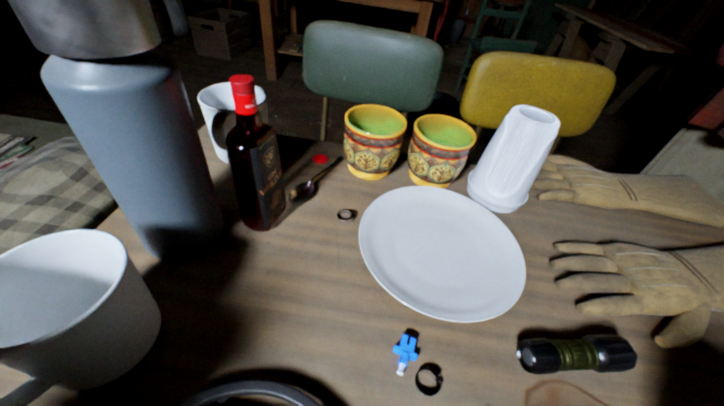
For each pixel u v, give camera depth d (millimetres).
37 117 1722
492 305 308
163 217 278
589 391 273
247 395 240
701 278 354
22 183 687
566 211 460
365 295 317
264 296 303
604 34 2162
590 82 797
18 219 630
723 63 739
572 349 271
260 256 338
